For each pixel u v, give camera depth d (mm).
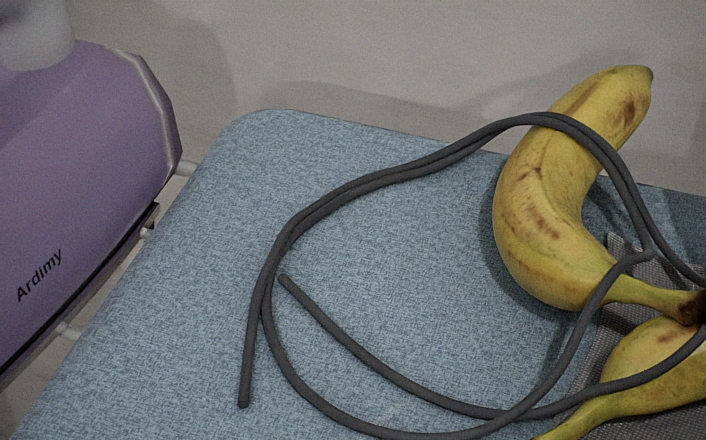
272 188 607
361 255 575
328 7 739
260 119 645
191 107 822
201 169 620
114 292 561
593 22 689
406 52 741
